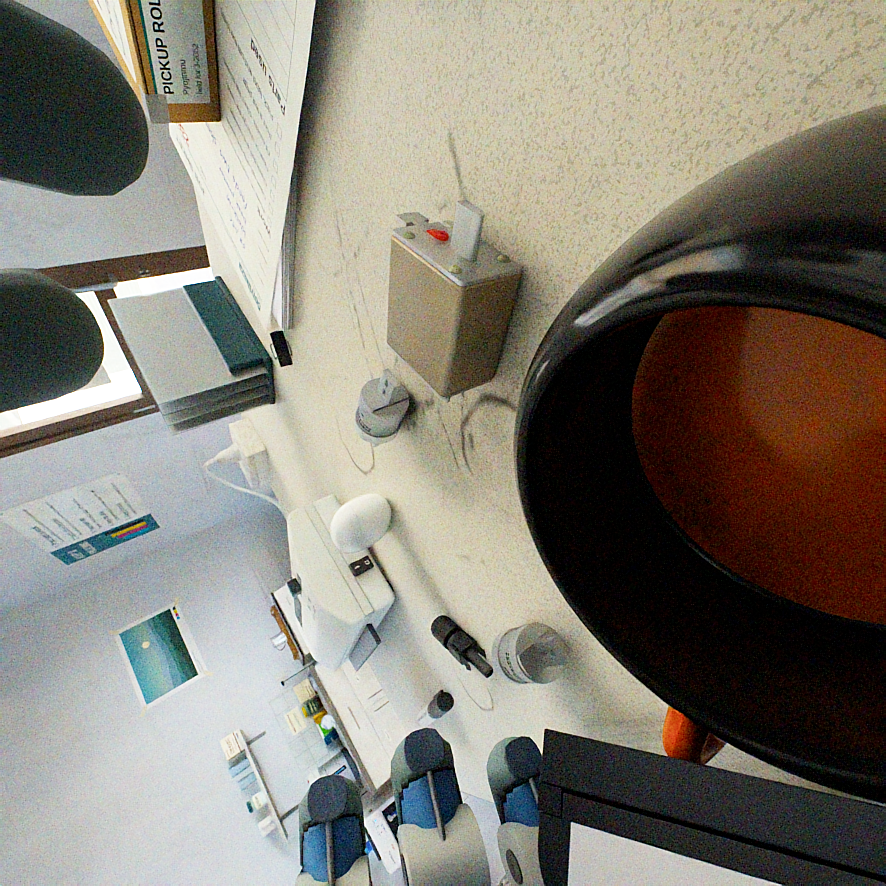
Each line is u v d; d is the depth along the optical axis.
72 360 0.080
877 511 0.094
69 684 2.914
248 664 3.223
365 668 2.948
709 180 0.076
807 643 0.106
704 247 0.058
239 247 0.389
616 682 0.210
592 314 0.072
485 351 0.177
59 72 0.066
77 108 0.068
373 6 0.170
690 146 0.106
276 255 0.326
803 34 0.085
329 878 0.145
